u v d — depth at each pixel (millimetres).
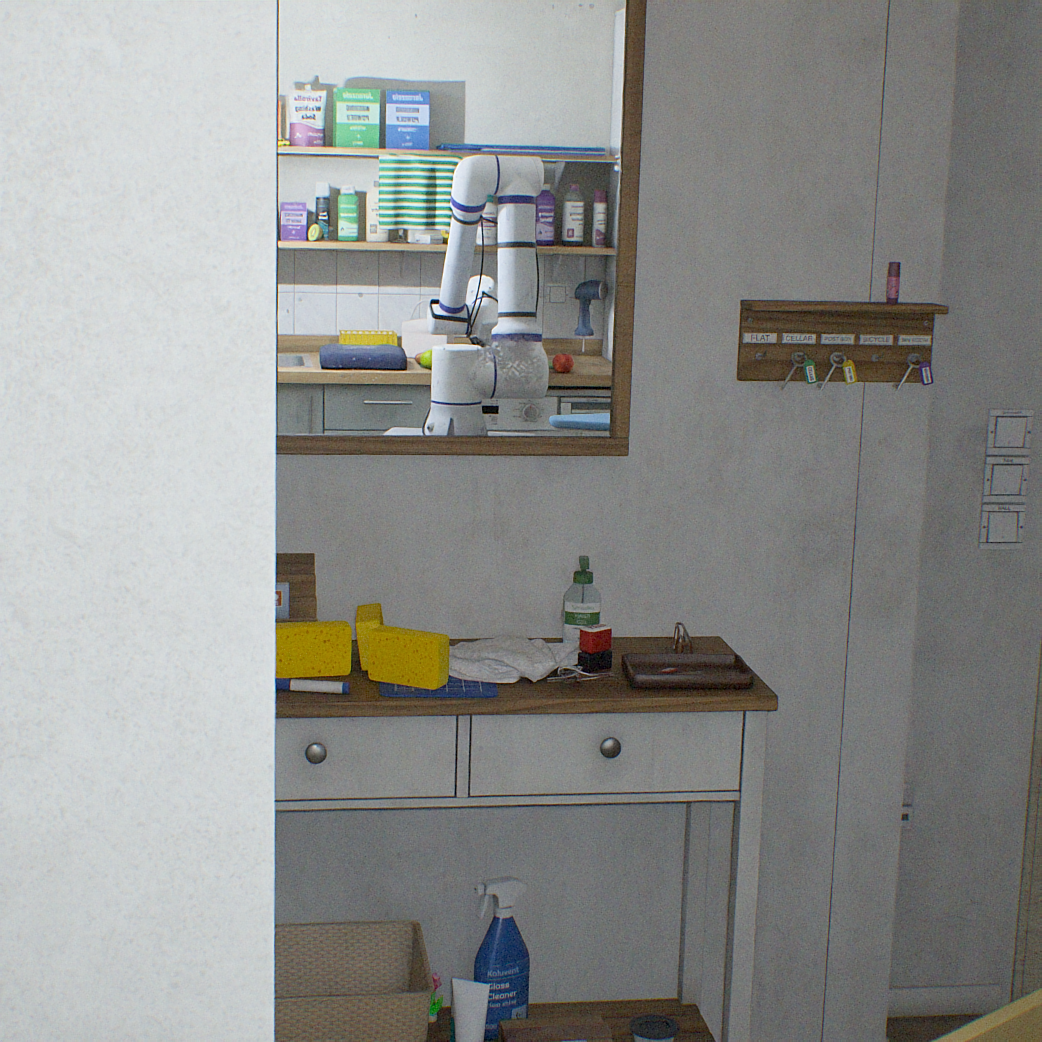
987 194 3279
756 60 2955
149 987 1272
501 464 3025
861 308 2982
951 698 3461
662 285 3005
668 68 2937
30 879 1245
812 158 2999
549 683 2819
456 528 3035
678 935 3236
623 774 2794
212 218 1177
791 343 3038
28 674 1218
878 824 3249
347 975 3102
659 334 3020
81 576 1210
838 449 3102
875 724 3210
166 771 1244
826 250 3032
